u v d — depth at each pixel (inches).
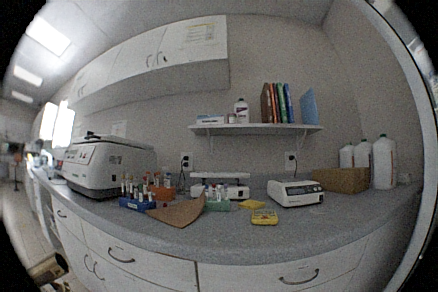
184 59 24.89
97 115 42.32
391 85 13.49
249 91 35.72
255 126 27.04
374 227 6.18
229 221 13.45
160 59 25.79
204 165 34.73
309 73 34.39
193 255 8.15
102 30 33.63
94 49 43.19
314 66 34.46
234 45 38.34
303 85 34.19
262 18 39.25
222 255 7.95
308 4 26.79
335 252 7.94
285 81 34.94
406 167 11.13
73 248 11.45
